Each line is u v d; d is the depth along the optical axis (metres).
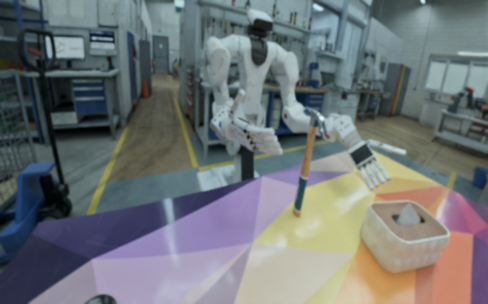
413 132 4.613
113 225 0.410
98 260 0.325
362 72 5.189
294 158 2.521
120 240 0.378
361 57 4.844
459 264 0.364
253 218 0.500
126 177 1.706
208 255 0.384
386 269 0.365
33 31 0.751
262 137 0.407
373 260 0.392
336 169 0.805
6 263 0.780
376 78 5.546
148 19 8.067
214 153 2.411
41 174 0.916
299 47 3.606
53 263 0.291
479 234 0.450
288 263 0.385
